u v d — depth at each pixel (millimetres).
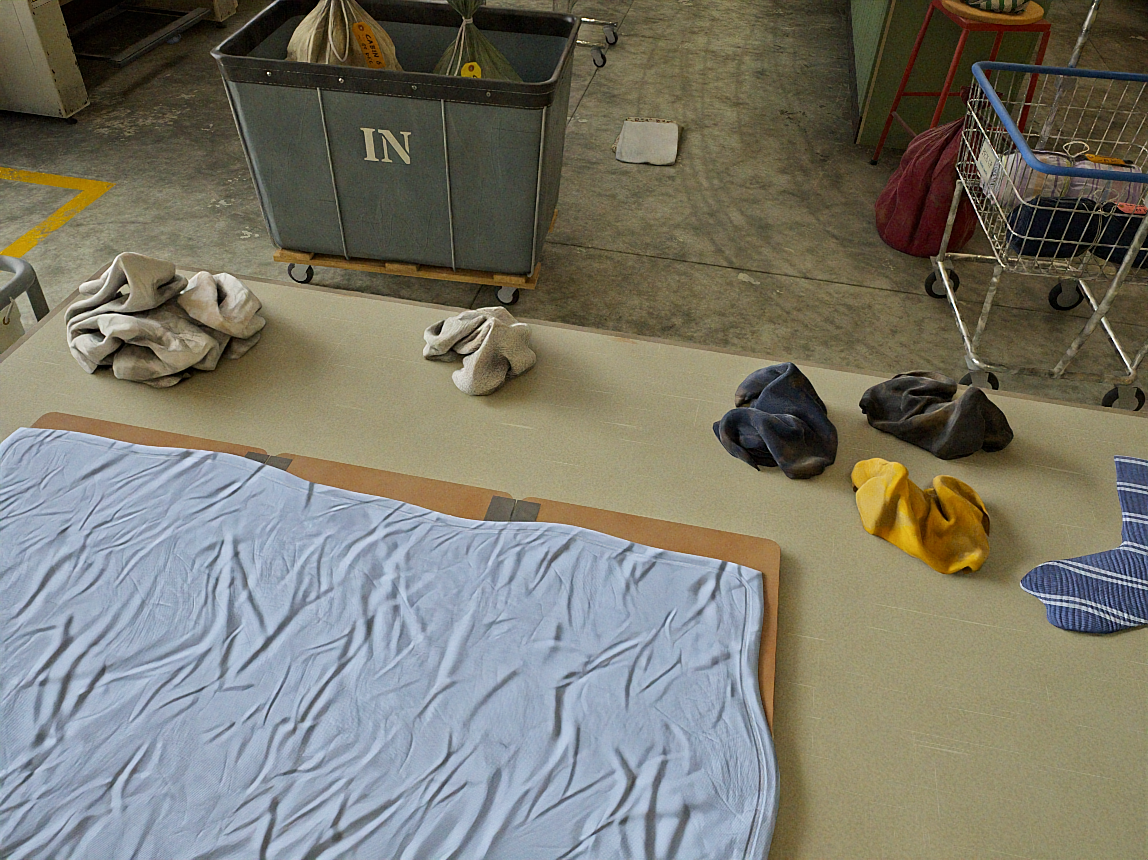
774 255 2977
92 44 4162
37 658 728
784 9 4983
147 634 750
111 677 718
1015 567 855
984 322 2299
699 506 899
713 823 649
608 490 910
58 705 698
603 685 730
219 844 624
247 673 726
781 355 2560
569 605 789
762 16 4874
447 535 843
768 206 3234
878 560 855
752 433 950
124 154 3337
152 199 3091
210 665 730
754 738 700
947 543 862
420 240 2510
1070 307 2775
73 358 1035
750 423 961
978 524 867
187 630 754
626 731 700
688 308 2721
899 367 2540
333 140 2331
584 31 4574
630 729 702
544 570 817
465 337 1076
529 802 655
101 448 912
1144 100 4166
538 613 781
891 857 645
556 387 1031
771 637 773
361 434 958
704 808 657
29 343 1053
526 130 2239
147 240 2889
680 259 2933
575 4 4900
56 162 3267
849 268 2934
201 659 734
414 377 1034
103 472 887
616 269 2871
